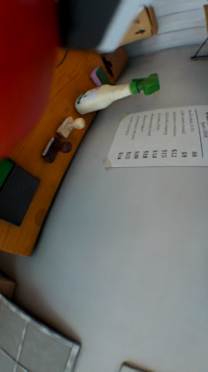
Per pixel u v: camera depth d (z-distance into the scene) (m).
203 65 0.433
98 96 0.351
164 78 0.477
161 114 0.363
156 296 0.170
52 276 0.253
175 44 0.640
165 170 0.273
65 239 0.288
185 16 0.464
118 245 0.237
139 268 0.203
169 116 0.346
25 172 0.275
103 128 0.443
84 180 0.355
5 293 0.243
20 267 0.299
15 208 0.258
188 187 0.236
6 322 0.181
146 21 0.320
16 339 0.162
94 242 0.258
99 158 0.373
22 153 0.271
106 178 0.327
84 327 0.176
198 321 0.126
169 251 0.198
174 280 0.172
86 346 0.155
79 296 0.212
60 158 0.367
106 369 0.122
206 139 0.264
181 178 0.250
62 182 0.389
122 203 0.277
